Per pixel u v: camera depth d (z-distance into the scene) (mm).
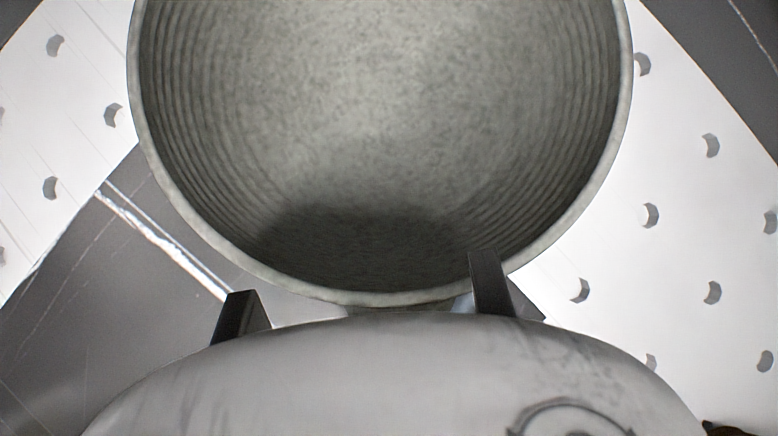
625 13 167
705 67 249
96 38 254
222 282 255
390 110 244
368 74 245
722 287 256
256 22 220
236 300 80
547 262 255
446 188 226
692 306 256
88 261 255
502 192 209
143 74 168
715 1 207
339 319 50
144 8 166
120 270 255
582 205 163
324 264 186
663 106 254
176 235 255
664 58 254
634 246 255
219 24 207
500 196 208
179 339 256
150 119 168
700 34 233
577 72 194
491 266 74
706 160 254
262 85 227
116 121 266
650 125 254
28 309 255
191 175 179
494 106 229
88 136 254
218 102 210
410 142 242
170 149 174
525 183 202
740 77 231
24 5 244
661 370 256
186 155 183
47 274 255
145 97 168
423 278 174
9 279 256
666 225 255
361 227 218
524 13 213
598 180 163
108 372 256
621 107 165
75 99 254
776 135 238
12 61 254
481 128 230
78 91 254
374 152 241
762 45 202
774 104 223
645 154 254
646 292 256
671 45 253
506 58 225
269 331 51
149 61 172
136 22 165
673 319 256
